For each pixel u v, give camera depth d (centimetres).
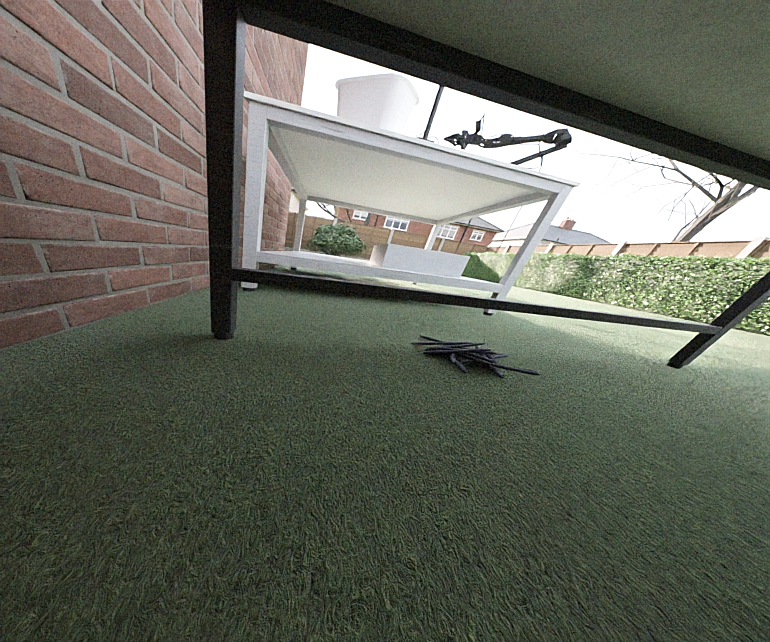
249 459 24.4
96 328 48.0
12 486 19.0
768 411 55.7
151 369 37.1
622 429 39.6
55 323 42.3
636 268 393.7
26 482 19.5
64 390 30.1
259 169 80.9
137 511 18.6
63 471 20.7
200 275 89.1
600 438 36.3
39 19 32.2
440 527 20.6
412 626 14.8
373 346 60.1
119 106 45.6
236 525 18.6
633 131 41.3
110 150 45.6
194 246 81.1
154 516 18.4
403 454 27.9
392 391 40.8
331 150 99.5
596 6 25.8
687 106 37.1
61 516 17.6
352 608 15.2
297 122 76.1
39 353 37.0
